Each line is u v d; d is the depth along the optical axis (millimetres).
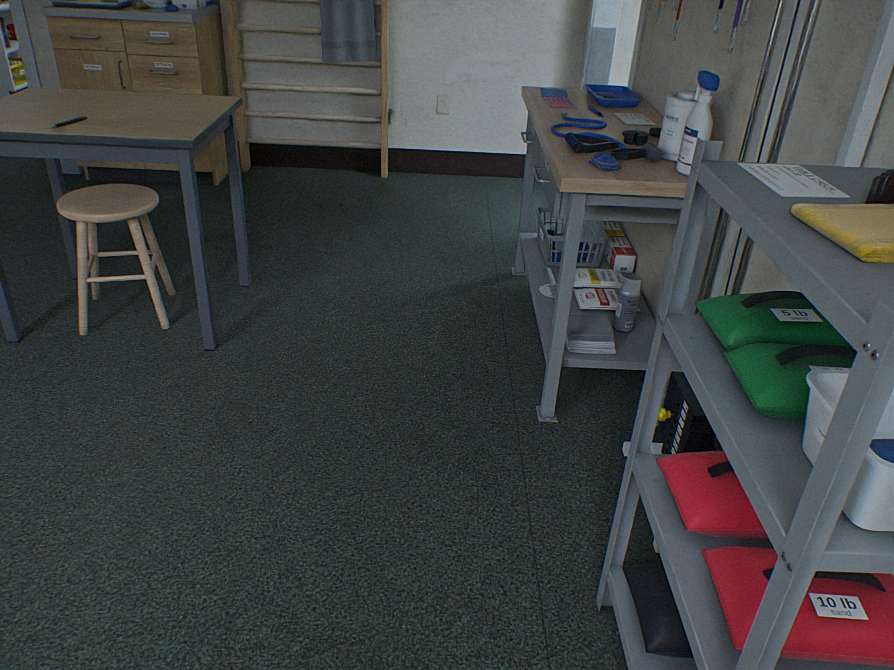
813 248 853
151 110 2456
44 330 2641
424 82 4186
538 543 1851
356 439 2181
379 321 2816
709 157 1160
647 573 1483
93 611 1613
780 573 834
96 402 2279
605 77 3995
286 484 1996
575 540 1866
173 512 1885
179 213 3692
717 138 2069
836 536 835
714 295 1929
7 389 2317
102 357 2504
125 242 3350
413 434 2215
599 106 2653
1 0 5327
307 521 1880
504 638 1602
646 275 2703
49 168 2763
